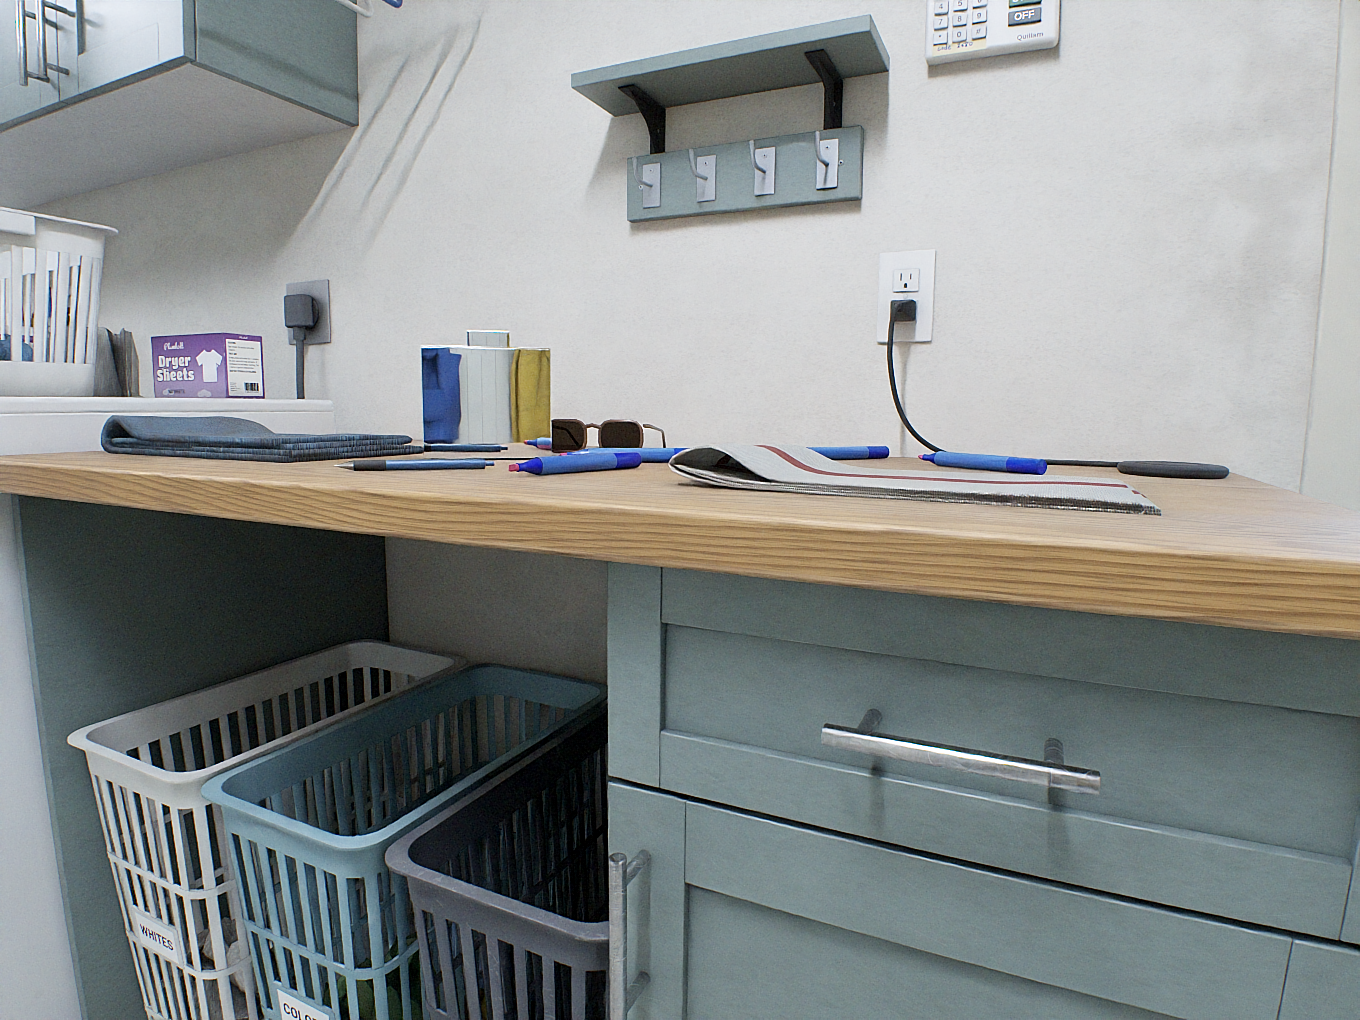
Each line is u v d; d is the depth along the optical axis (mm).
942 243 951
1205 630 368
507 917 649
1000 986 439
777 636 466
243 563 1164
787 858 480
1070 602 361
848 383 1022
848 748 410
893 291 976
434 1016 718
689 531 444
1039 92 883
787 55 912
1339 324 775
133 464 751
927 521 413
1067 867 408
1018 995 435
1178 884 385
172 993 951
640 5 1084
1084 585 358
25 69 1168
